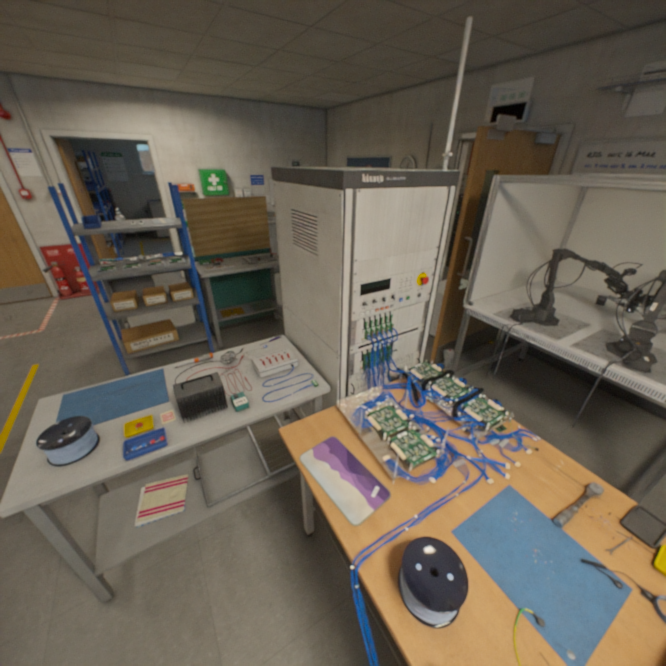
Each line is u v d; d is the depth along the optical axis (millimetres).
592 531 911
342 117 4926
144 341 2815
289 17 1984
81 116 3781
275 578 1459
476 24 2037
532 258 2444
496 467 1100
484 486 1034
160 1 1810
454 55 2619
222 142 4660
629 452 2136
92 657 1218
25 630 1285
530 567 825
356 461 1112
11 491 994
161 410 1327
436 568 750
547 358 3078
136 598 1384
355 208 1111
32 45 2540
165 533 1406
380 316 1416
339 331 1338
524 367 3023
